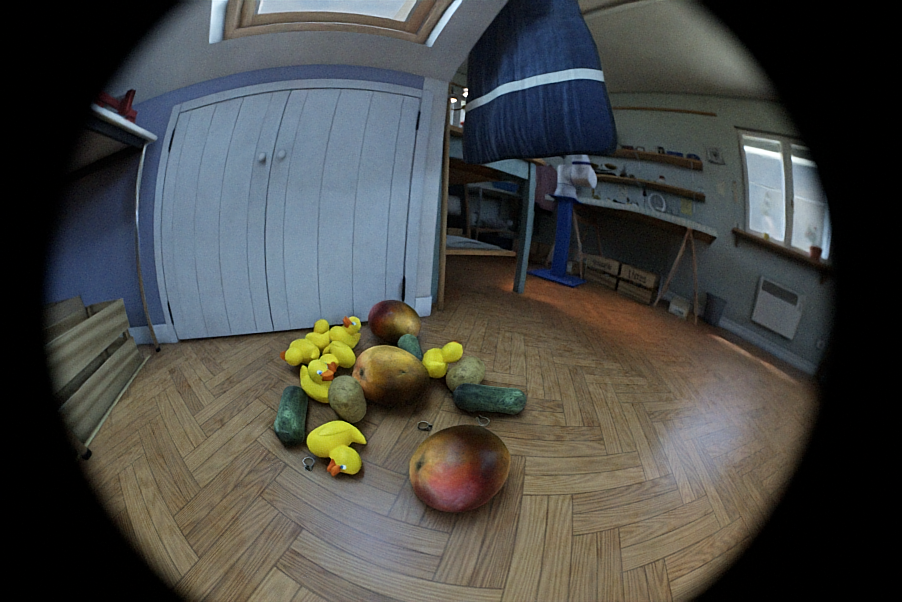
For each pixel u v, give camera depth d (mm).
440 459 220
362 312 771
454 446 233
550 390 511
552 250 2265
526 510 218
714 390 329
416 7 301
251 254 531
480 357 653
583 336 806
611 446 307
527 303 1135
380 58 451
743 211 545
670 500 118
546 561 119
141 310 287
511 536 176
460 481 196
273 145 449
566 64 291
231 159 387
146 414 132
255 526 112
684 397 367
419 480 215
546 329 855
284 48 255
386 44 397
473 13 300
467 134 706
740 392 238
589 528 151
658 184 1347
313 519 170
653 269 1672
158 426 138
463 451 226
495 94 523
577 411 429
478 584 101
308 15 202
